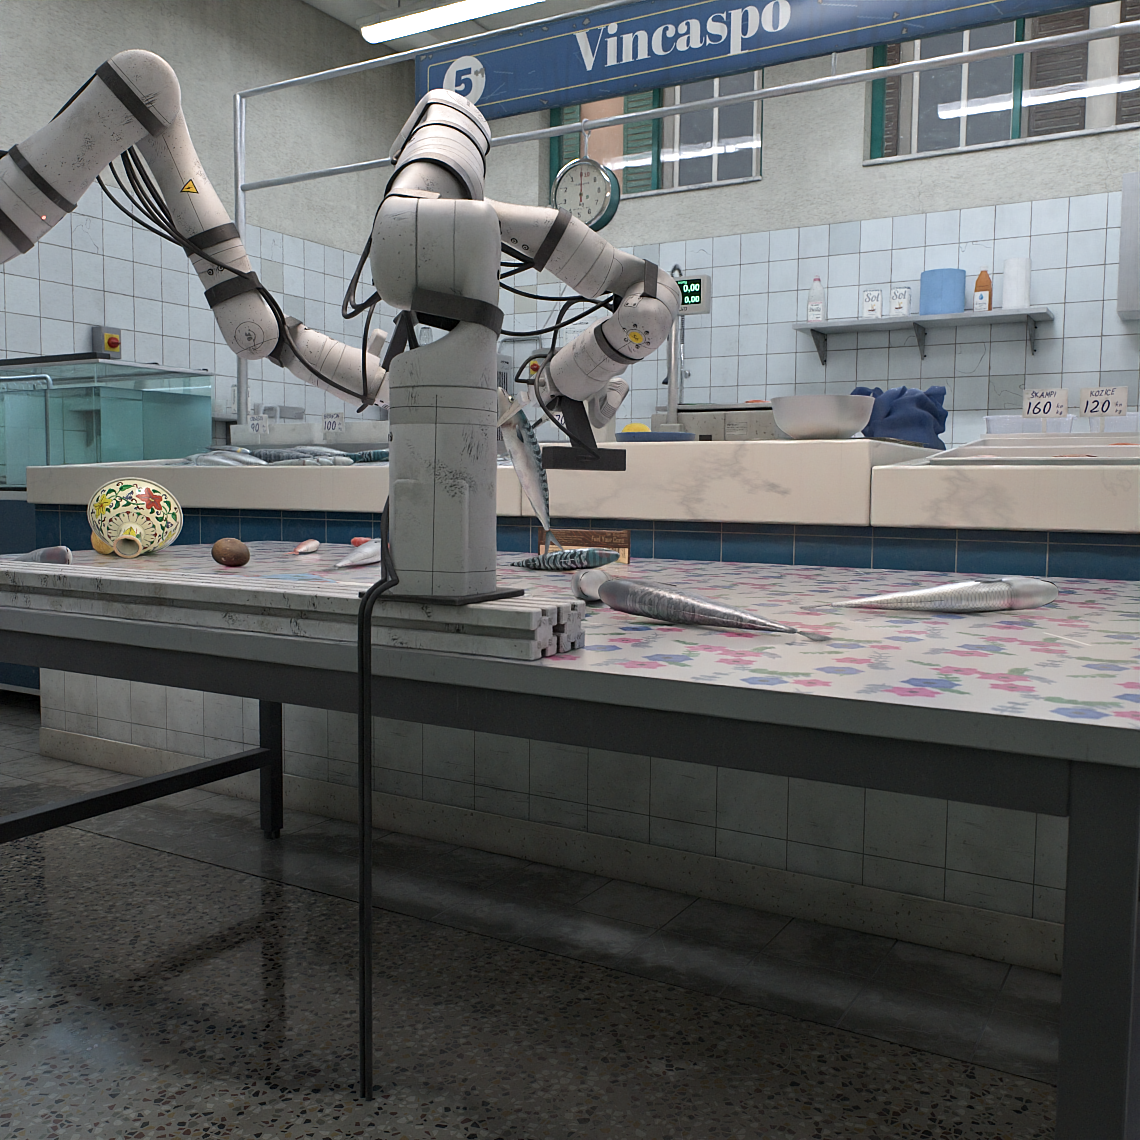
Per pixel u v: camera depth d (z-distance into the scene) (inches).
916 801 79.67
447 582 35.63
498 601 36.63
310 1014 68.71
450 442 35.45
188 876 92.49
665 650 36.49
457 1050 64.52
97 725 126.78
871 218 202.94
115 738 125.27
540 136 128.25
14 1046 64.47
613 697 31.99
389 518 36.89
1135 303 173.37
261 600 39.52
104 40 183.10
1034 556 74.59
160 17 192.37
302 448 136.16
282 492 108.21
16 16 169.78
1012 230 190.62
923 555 78.33
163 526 78.95
